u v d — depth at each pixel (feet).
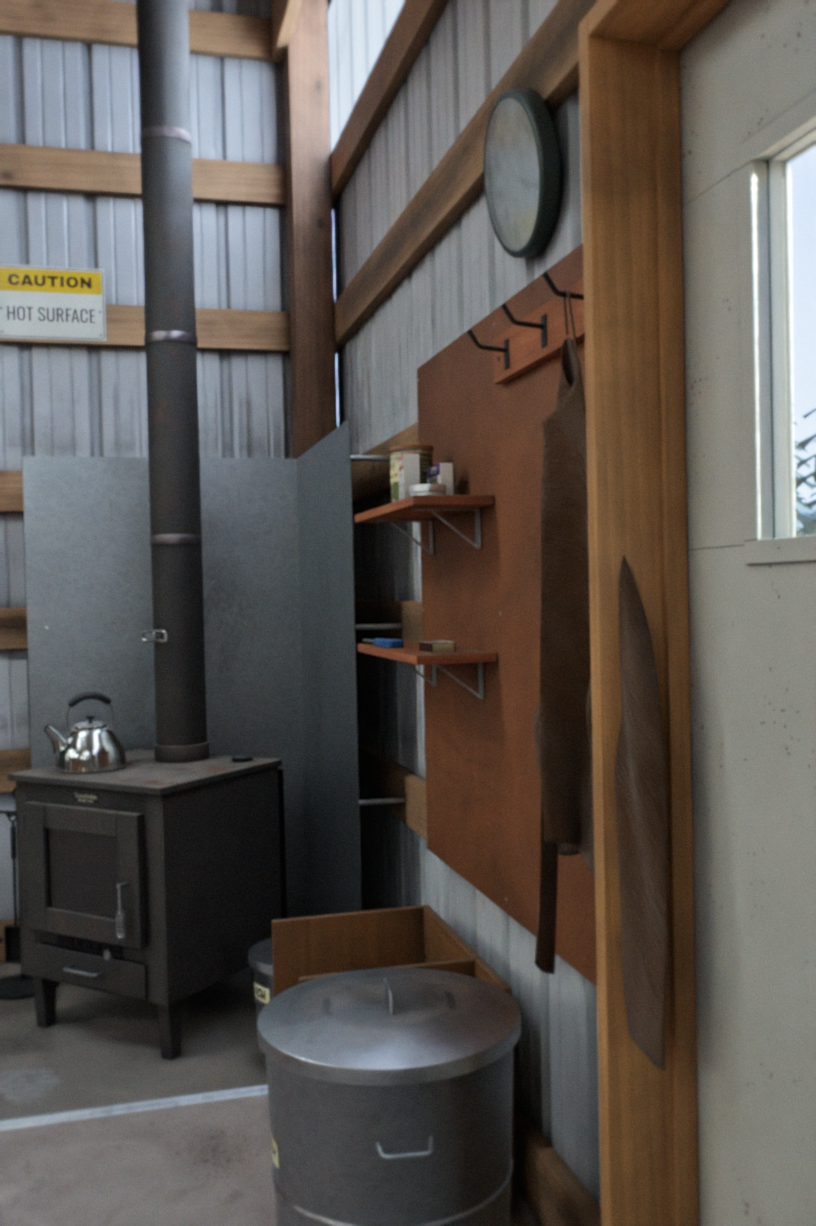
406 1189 5.387
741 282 4.601
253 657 12.656
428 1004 5.983
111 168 12.644
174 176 10.733
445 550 8.528
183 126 10.802
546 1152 7.144
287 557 12.740
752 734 4.649
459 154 8.158
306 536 12.253
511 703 7.180
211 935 10.038
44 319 12.474
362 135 11.245
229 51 12.966
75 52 12.644
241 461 12.589
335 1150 5.426
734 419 4.718
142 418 12.893
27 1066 9.627
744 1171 4.803
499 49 7.652
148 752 11.577
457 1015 5.847
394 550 10.926
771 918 4.549
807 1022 4.327
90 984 9.958
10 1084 9.278
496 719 7.476
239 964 10.378
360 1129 5.377
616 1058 5.109
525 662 6.912
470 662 7.354
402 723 10.784
